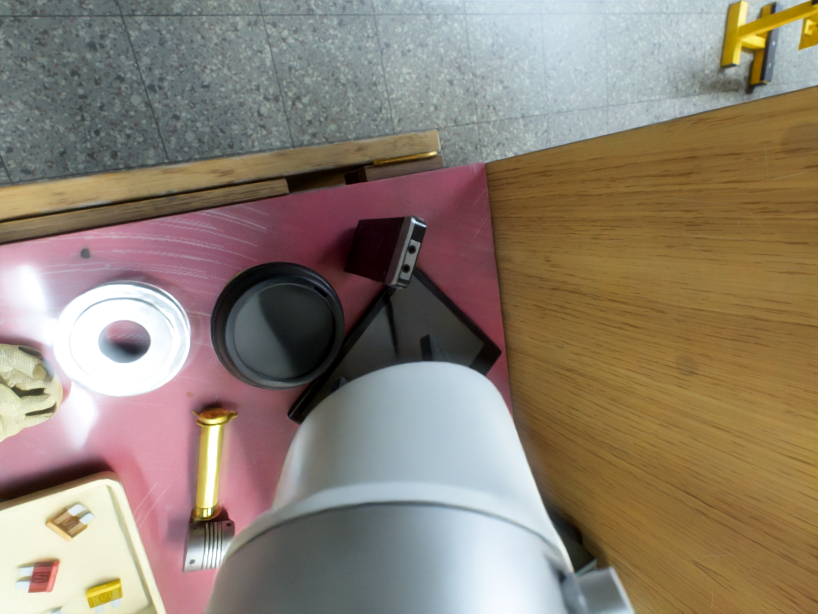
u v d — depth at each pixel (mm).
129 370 245
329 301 201
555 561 74
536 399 385
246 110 1013
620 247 263
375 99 1147
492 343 386
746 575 251
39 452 252
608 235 269
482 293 377
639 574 331
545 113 1411
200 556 277
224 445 300
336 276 313
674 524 287
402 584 58
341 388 123
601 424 321
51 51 840
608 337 292
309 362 207
